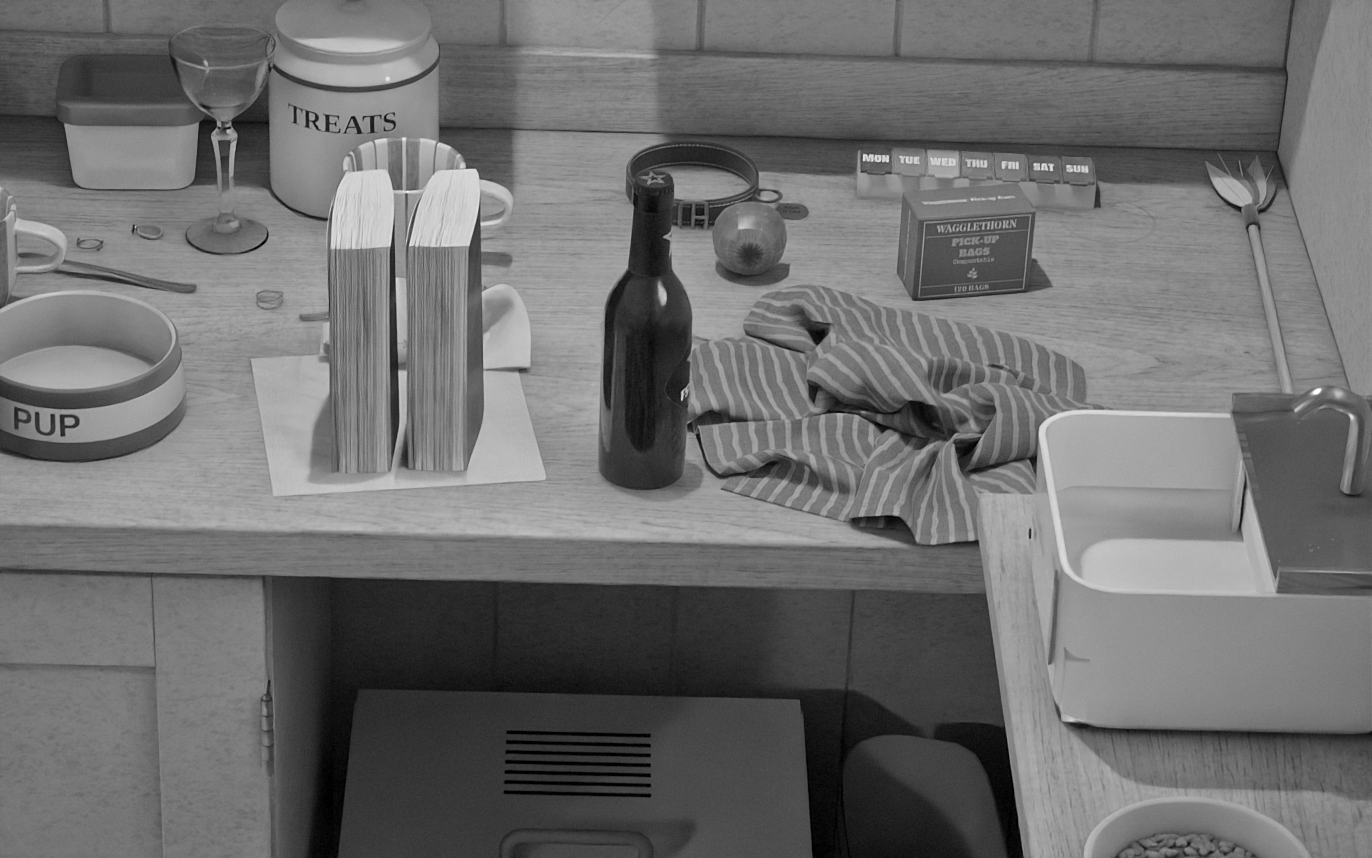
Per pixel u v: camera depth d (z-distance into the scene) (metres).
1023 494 2.455
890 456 2.648
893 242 2.946
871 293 2.876
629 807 3.152
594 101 3.069
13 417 2.624
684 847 3.109
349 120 2.890
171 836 2.743
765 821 3.142
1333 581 2.171
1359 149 2.780
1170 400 2.759
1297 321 2.864
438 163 2.887
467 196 2.606
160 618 2.644
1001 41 3.061
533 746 3.219
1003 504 2.443
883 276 2.899
